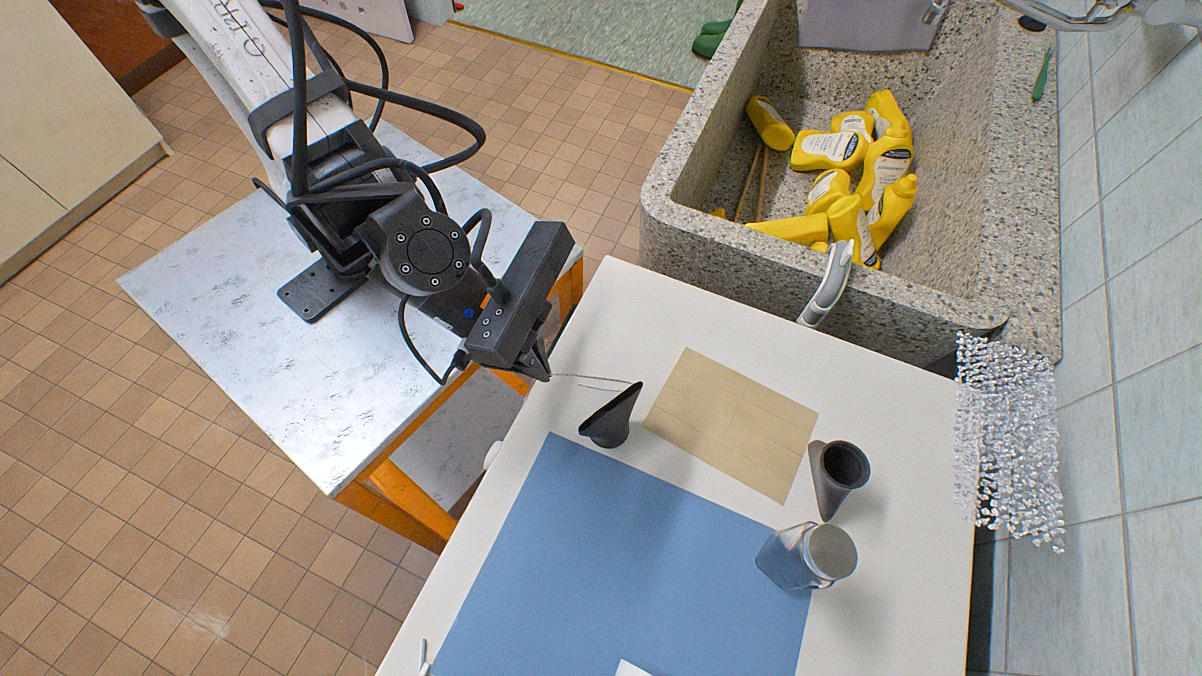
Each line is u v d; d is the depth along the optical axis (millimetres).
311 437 584
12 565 1287
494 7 2575
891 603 523
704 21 2552
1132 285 603
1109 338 606
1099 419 575
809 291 751
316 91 379
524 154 2056
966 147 940
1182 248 556
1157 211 609
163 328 650
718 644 502
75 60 1624
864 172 1134
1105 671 463
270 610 1250
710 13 2588
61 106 1634
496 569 529
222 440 1455
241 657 1201
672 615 513
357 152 397
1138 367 552
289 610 1251
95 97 1705
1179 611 424
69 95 1642
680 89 2280
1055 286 714
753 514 564
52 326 1625
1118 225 663
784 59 1317
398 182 406
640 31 2498
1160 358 531
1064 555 551
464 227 416
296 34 297
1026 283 715
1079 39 943
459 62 2346
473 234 736
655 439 603
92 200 1846
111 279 1718
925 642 507
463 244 369
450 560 534
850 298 727
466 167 2013
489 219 372
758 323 686
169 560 1300
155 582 1275
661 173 807
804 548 447
